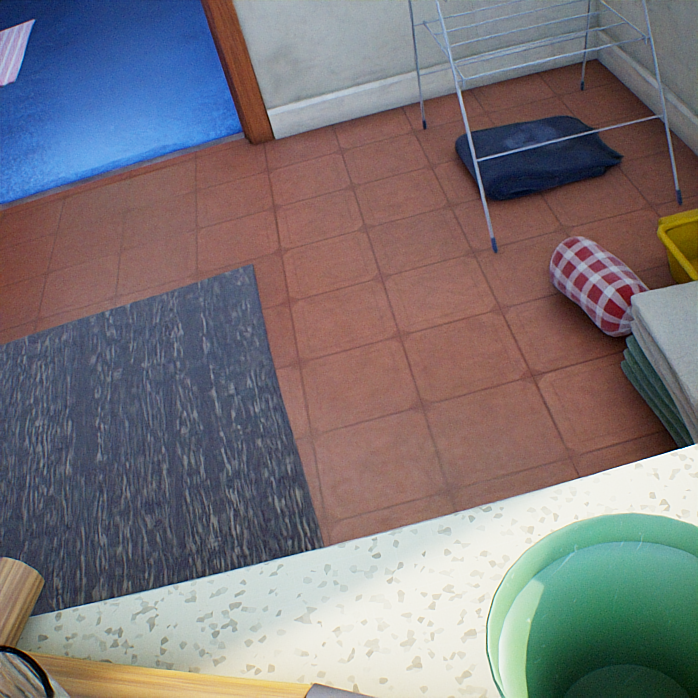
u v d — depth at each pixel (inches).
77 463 62.30
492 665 10.01
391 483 55.29
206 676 13.21
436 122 90.63
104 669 13.52
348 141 91.38
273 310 71.65
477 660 13.46
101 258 84.05
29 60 140.28
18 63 139.86
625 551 11.47
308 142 93.14
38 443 64.84
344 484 56.03
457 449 56.29
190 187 91.12
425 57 92.63
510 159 77.11
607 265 60.46
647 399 55.05
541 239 71.41
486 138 80.75
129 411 65.47
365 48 90.90
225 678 13.12
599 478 15.65
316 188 85.25
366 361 64.55
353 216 79.94
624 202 73.01
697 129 74.61
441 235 74.75
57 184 99.37
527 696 11.07
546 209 74.52
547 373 59.73
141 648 14.86
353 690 13.50
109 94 118.00
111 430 64.26
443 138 87.68
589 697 12.49
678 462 15.51
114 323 74.69
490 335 63.87
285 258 77.05
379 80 93.25
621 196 73.76
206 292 75.22
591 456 53.50
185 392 65.77
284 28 88.03
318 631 14.46
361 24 89.11
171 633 14.99
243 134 97.82
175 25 135.30
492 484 53.54
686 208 70.63
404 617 14.34
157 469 60.18
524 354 61.62
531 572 11.32
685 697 12.12
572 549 11.51
